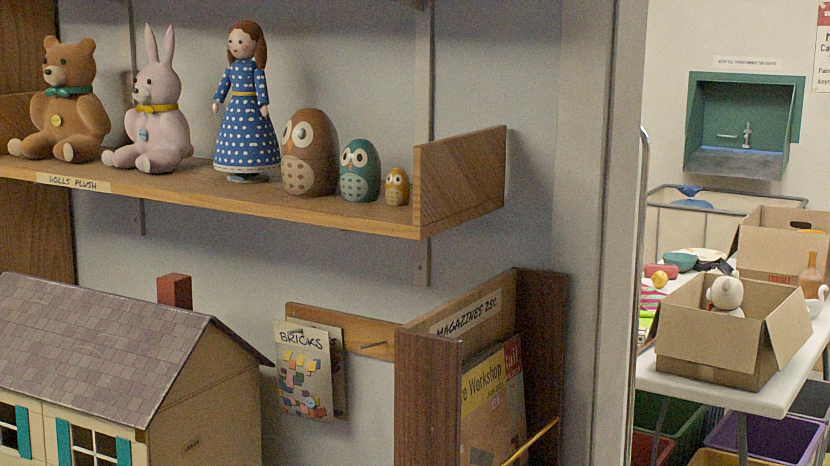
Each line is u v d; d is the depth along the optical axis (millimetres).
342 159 1374
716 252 4249
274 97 1633
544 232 1434
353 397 1673
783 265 3691
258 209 1367
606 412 1488
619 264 1453
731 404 2839
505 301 1405
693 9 5480
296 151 1389
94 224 1912
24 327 1650
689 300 3186
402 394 1183
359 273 1616
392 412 1637
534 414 1459
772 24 5291
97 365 1541
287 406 1660
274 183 1505
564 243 1406
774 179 5298
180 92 1594
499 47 1413
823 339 3307
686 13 5503
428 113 1479
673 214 5164
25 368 1590
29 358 1601
